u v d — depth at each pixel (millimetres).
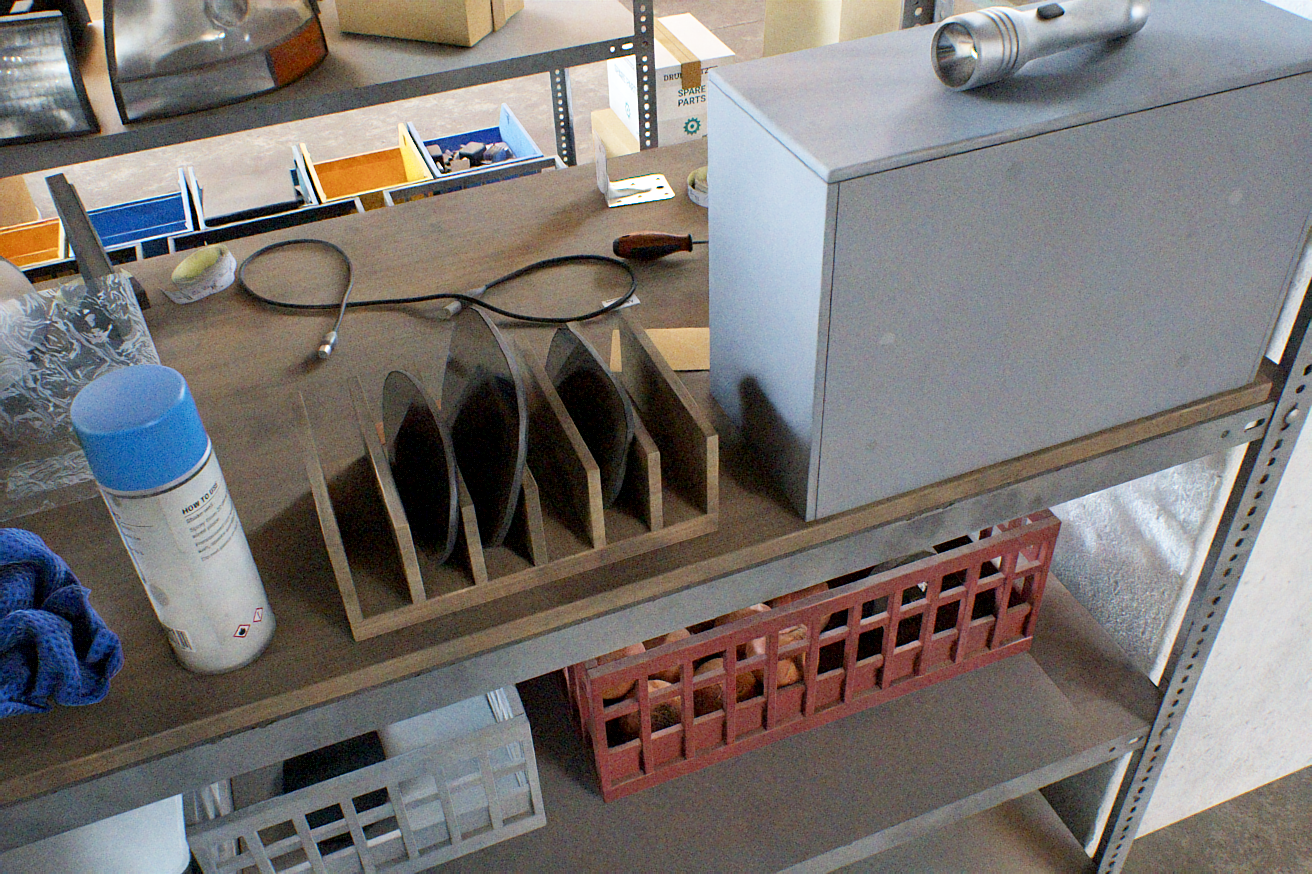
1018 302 771
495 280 1084
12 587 752
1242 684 1433
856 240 689
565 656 801
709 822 1141
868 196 673
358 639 759
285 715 740
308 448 777
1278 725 1550
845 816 1139
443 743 1021
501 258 1129
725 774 1182
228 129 2017
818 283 702
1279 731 1563
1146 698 1229
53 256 2515
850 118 705
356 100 2068
